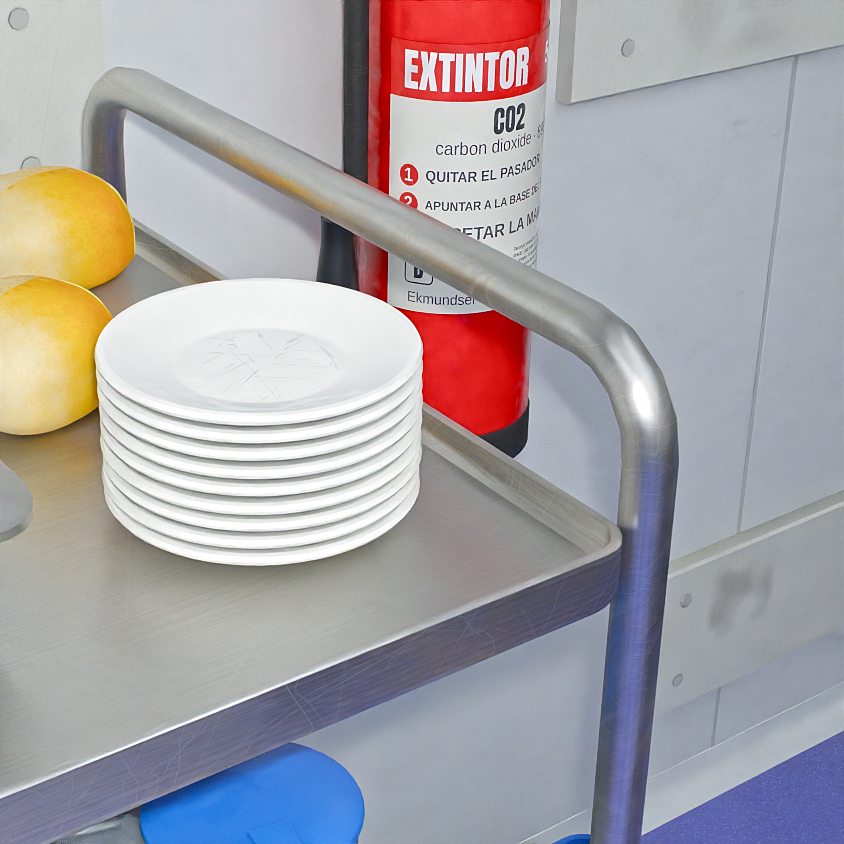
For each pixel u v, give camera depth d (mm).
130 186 1269
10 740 651
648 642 791
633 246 1608
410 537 783
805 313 1799
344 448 722
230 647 706
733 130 1628
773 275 1745
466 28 1205
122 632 713
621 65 1484
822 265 1786
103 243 987
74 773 618
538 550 776
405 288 1299
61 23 1166
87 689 679
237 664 696
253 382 752
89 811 629
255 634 714
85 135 1105
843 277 1814
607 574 754
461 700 1710
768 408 1824
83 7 1171
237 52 1279
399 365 749
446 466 841
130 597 736
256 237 1352
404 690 706
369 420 724
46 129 1189
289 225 1367
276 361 770
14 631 712
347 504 740
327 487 725
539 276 791
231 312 806
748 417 1810
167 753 641
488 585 750
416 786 1720
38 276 879
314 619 725
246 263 1356
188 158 1289
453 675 1689
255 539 729
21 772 635
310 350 781
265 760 901
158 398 714
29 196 973
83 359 840
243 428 715
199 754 651
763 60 1586
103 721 662
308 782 886
